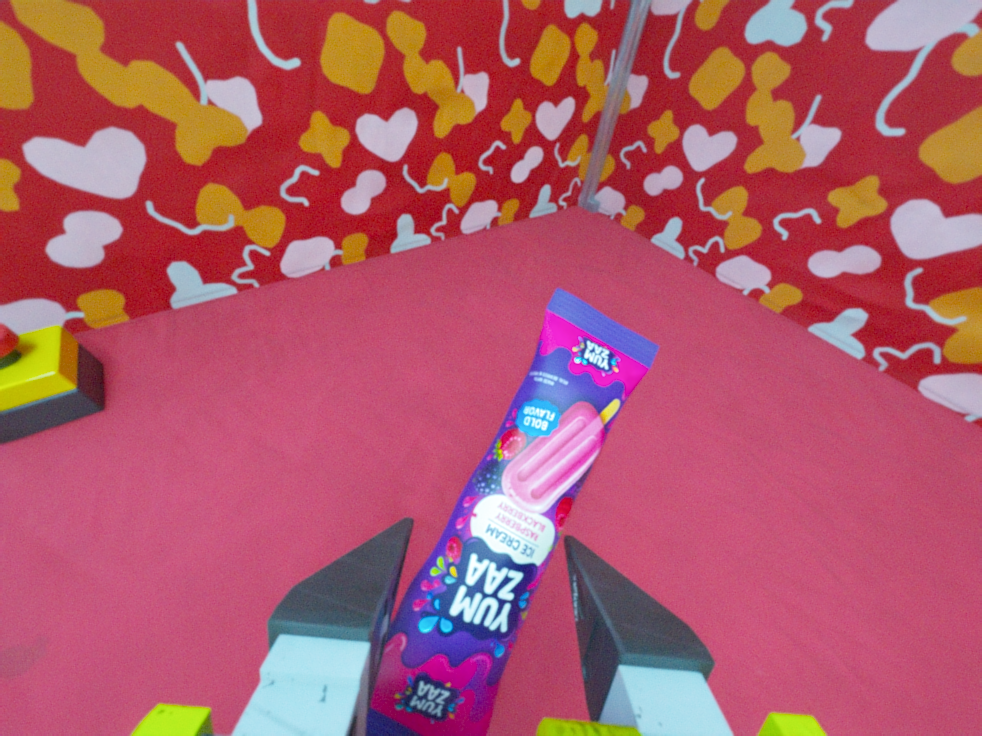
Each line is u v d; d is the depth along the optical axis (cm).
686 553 28.2
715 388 40.5
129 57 28.4
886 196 39.0
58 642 21.6
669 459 33.8
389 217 49.8
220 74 31.9
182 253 38.7
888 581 28.0
